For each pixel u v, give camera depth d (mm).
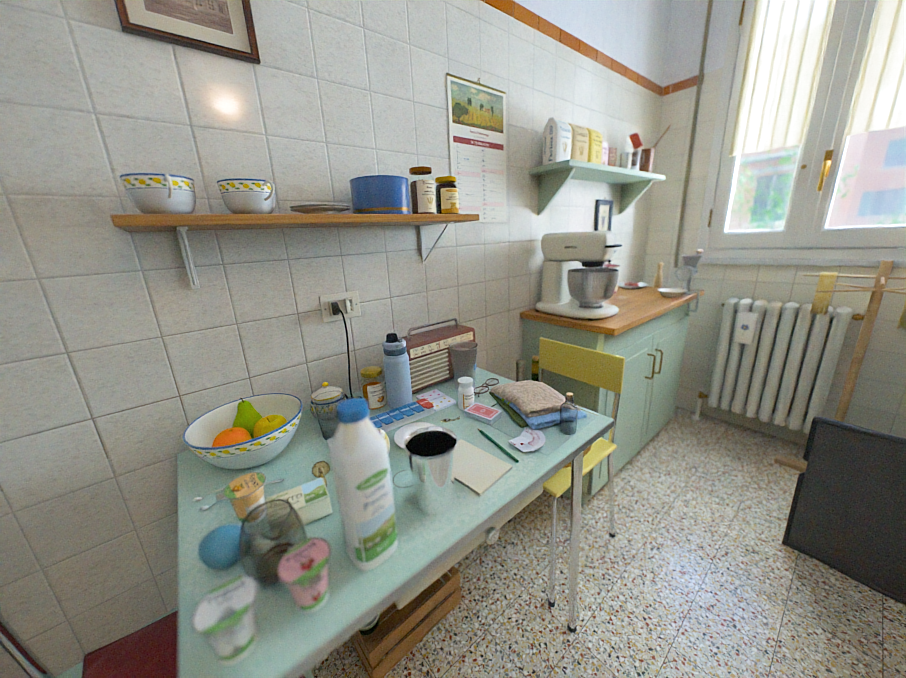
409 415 874
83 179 645
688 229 2088
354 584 479
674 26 1936
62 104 613
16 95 580
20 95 582
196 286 779
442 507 588
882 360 1599
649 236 2267
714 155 1918
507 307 1502
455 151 1169
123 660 626
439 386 1104
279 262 887
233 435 720
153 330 751
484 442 791
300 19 818
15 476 660
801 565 1227
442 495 579
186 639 422
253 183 691
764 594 1138
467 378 943
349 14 884
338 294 995
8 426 642
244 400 814
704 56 1844
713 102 1874
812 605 1098
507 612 1127
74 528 728
